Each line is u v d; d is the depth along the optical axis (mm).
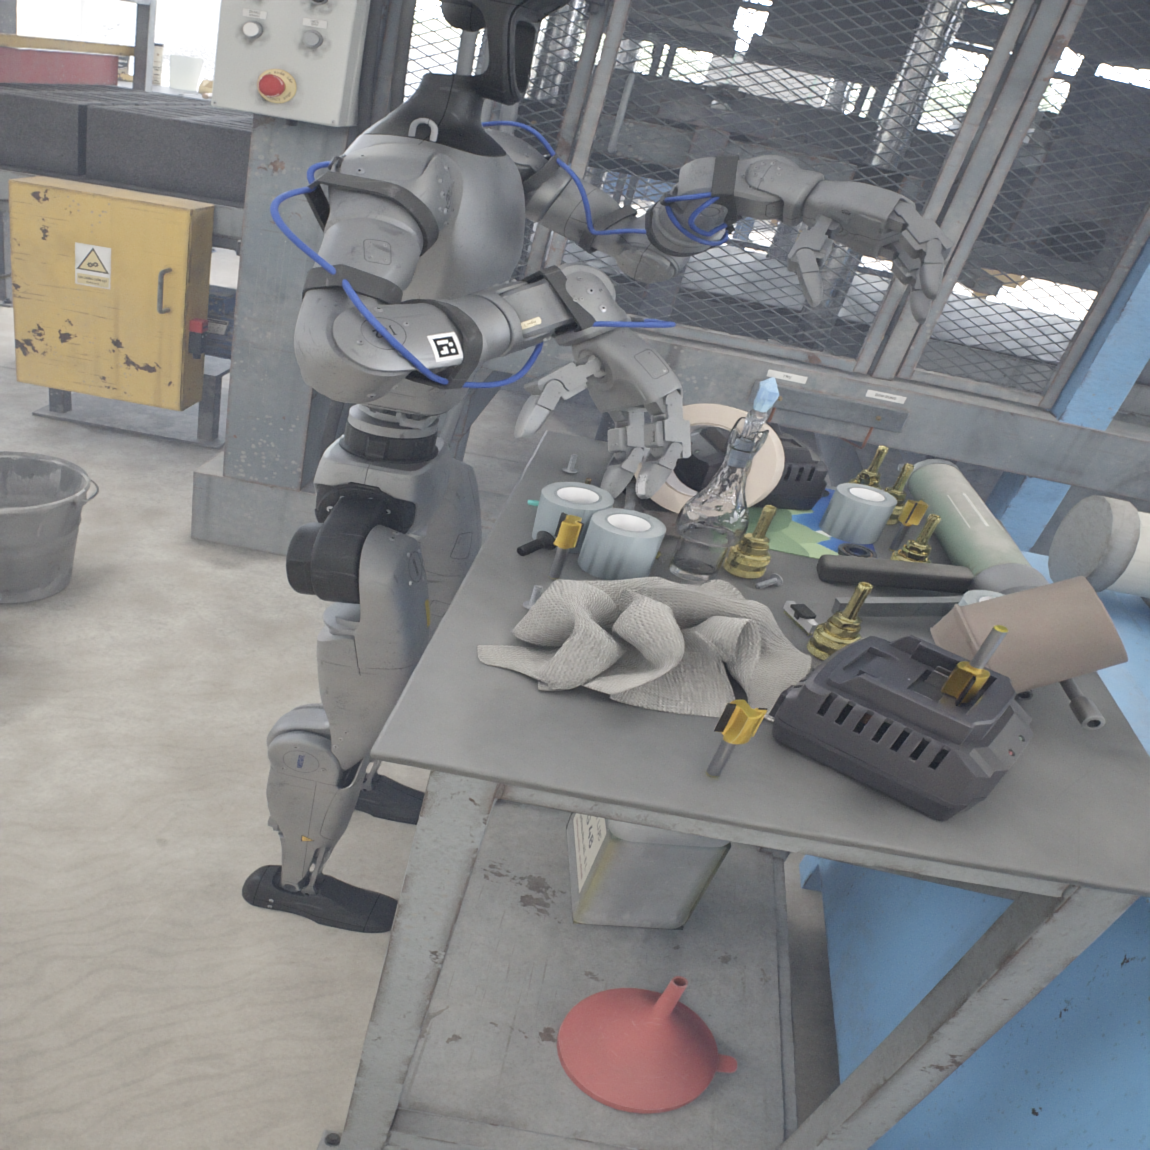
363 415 993
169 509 2273
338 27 1436
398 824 1490
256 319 1854
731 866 1299
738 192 850
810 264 839
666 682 654
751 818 547
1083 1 1474
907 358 1856
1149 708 913
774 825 545
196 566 2065
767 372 1844
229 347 2428
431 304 688
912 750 559
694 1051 979
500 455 2953
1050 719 703
